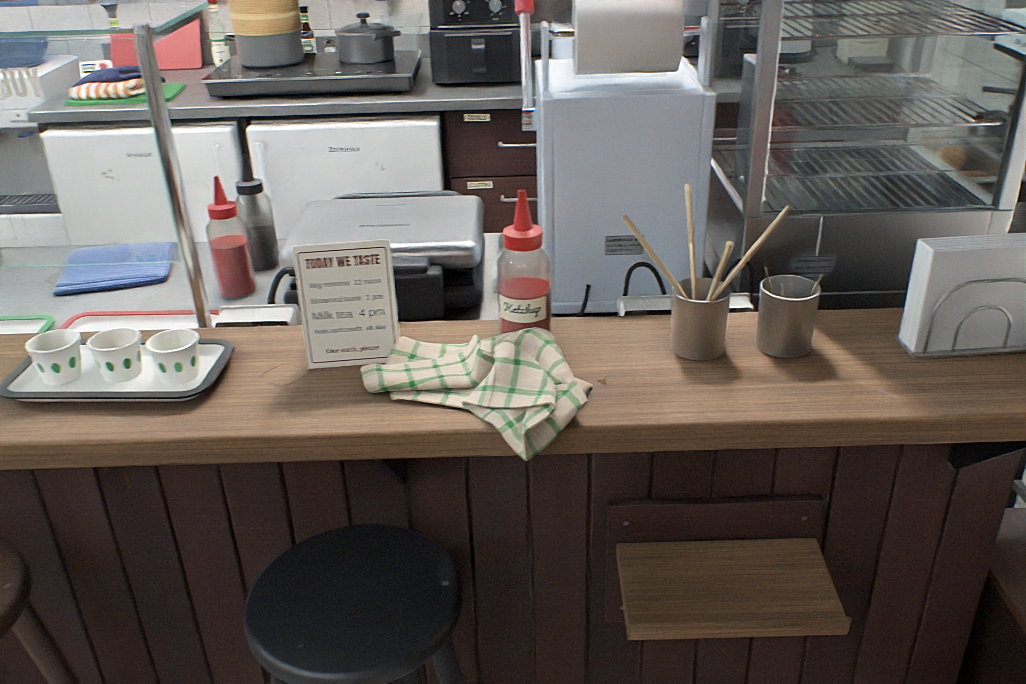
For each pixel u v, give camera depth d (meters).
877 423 0.932
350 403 0.982
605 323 1.131
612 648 1.426
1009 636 1.413
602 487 1.278
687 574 1.233
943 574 1.360
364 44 2.690
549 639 1.415
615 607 1.364
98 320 1.385
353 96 2.654
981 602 1.496
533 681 1.487
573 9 1.217
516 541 1.322
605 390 0.992
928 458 1.260
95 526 1.301
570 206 1.271
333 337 1.040
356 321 1.036
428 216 1.439
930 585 1.372
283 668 1.028
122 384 1.023
